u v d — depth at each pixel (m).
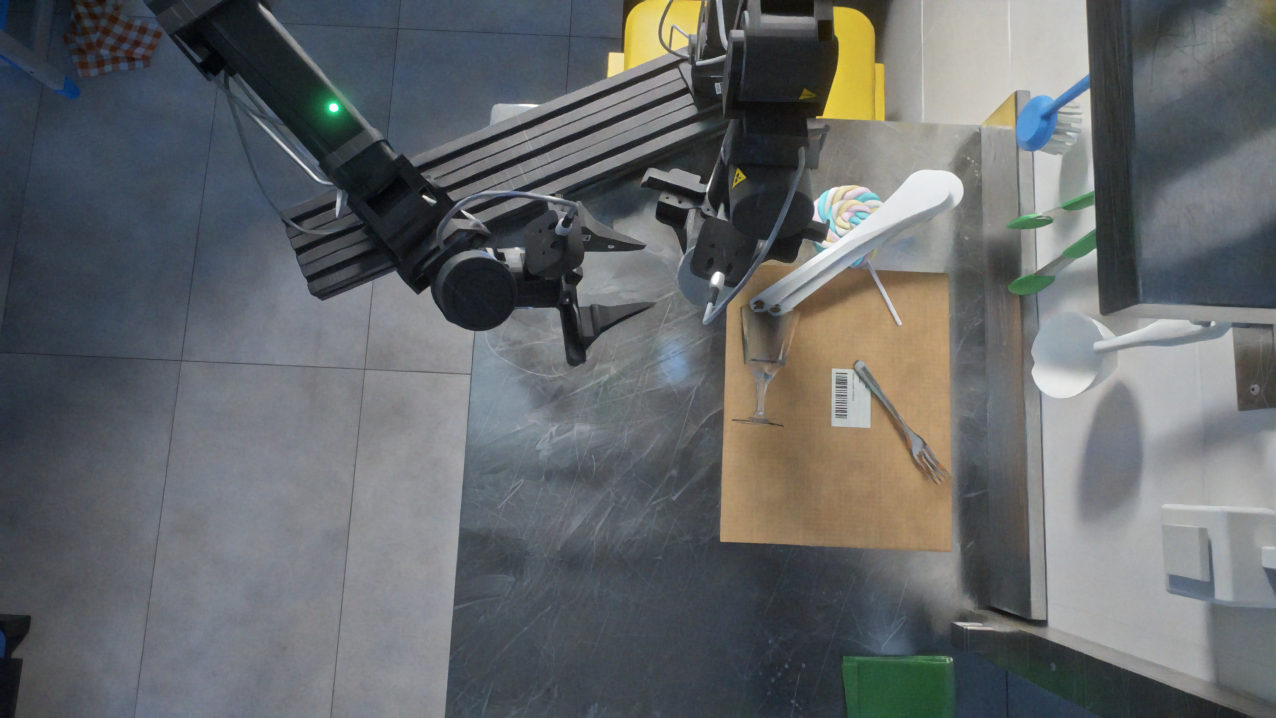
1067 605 0.868
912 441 1.015
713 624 0.996
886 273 1.059
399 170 0.661
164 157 2.030
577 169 1.049
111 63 2.063
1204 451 0.674
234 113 0.720
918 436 1.016
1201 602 0.667
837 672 0.987
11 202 2.011
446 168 1.041
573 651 0.990
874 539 1.008
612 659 0.989
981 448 1.029
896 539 1.008
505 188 1.037
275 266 1.988
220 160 2.029
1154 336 0.667
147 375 1.946
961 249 1.069
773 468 1.021
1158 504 0.727
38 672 1.842
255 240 1.998
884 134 1.093
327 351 1.957
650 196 1.079
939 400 1.034
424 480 1.910
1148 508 0.741
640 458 1.026
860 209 1.056
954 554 1.009
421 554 1.885
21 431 1.925
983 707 0.982
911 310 1.052
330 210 1.033
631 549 1.009
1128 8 0.406
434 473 1.913
